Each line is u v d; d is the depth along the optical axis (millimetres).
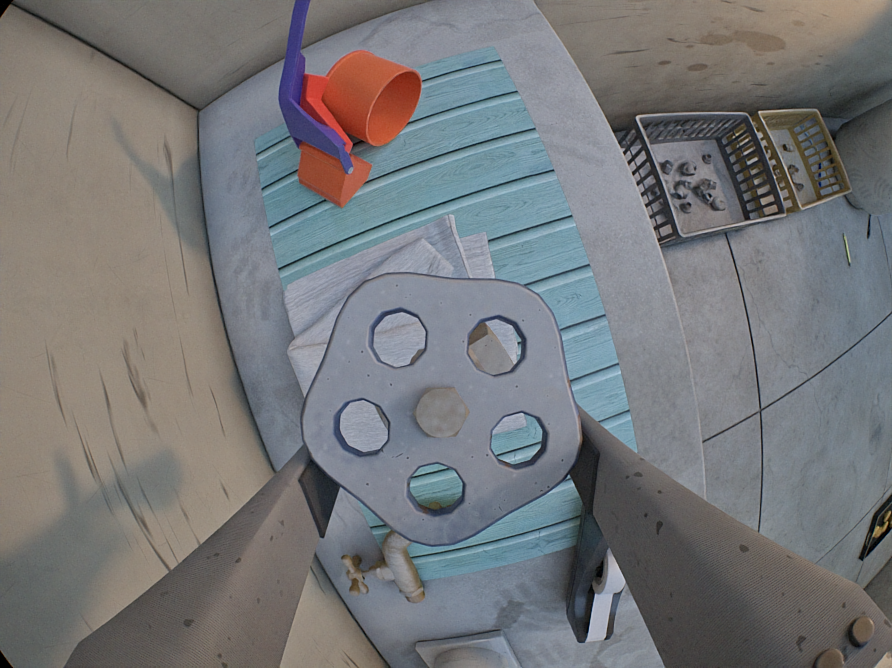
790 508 870
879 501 793
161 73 236
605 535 62
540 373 72
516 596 331
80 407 147
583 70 530
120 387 190
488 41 300
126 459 175
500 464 71
